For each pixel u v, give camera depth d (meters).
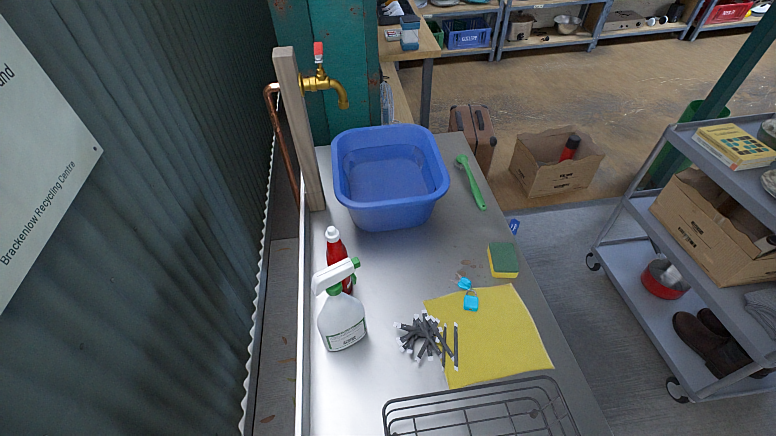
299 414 0.682
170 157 1.141
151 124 1.056
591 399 0.763
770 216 1.081
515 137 2.815
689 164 2.329
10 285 0.560
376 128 1.176
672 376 1.555
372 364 0.820
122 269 0.834
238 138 1.832
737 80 1.779
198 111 1.380
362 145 1.203
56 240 0.663
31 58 0.651
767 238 1.331
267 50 2.920
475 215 1.115
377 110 1.608
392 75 3.071
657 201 1.555
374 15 1.327
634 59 3.613
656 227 1.533
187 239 1.186
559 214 2.270
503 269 0.943
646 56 3.646
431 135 1.144
